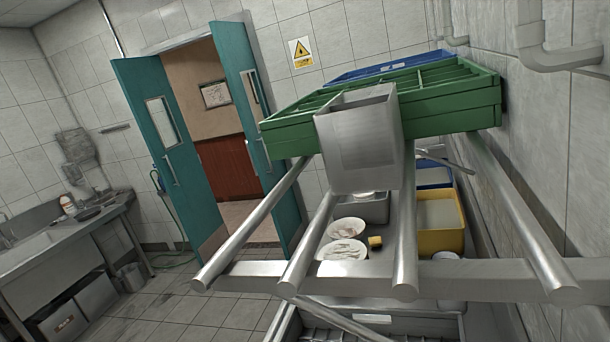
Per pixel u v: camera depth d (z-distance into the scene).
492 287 0.287
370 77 1.073
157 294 2.937
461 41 0.863
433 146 2.242
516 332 0.626
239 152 4.348
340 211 1.524
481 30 0.689
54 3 2.620
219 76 3.972
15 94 2.849
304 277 0.345
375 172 0.443
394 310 0.879
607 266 0.262
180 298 2.787
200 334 2.308
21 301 2.176
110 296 2.957
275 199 0.554
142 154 3.233
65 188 3.155
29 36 3.007
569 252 0.370
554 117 0.365
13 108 2.823
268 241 3.331
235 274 0.395
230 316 2.406
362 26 2.102
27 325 2.454
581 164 0.314
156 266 3.415
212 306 2.572
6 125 2.760
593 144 0.287
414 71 1.021
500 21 0.534
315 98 1.039
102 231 3.457
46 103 3.082
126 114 3.082
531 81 0.425
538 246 0.273
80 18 2.796
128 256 3.702
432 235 1.149
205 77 4.041
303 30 2.233
